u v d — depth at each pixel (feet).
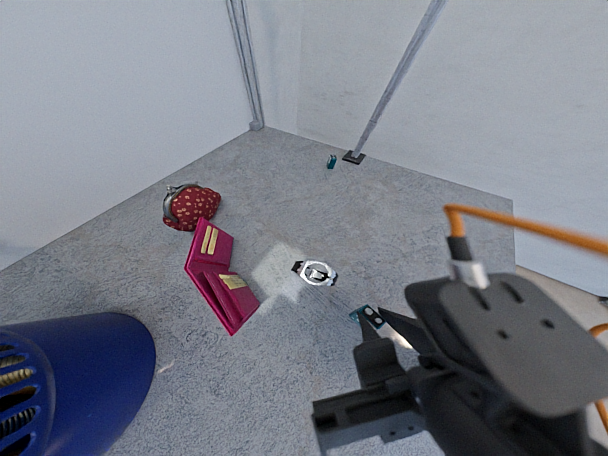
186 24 0.927
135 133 1.034
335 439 0.255
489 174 2.140
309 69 2.041
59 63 0.692
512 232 1.209
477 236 1.177
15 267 0.931
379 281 0.974
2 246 0.869
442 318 0.214
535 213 2.305
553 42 1.184
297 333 0.818
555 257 2.795
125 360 0.617
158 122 1.097
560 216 2.188
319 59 1.906
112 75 0.824
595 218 2.022
